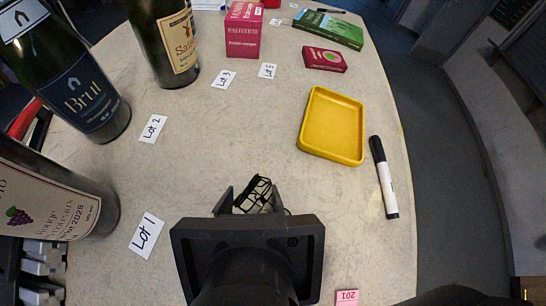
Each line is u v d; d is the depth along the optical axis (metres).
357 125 0.278
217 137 0.238
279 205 0.133
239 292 0.058
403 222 0.213
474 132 1.583
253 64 0.324
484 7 1.229
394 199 0.211
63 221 0.091
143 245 0.158
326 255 0.184
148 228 0.168
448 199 1.080
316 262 0.102
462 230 0.960
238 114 0.261
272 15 0.457
